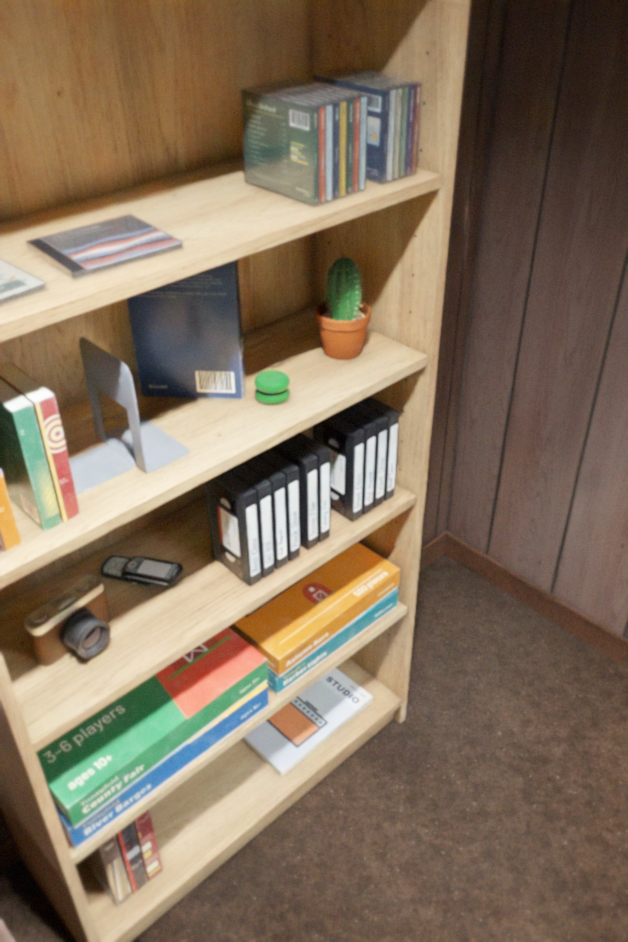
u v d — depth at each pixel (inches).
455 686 80.06
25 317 33.15
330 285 51.47
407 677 73.35
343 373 52.32
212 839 64.17
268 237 40.18
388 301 54.73
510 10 62.59
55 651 48.19
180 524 58.58
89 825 51.16
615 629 80.96
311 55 50.74
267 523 51.71
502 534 87.13
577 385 72.32
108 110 43.30
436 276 50.76
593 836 67.74
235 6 45.76
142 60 43.40
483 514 88.00
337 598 63.02
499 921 62.42
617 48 58.03
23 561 38.60
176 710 53.93
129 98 43.82
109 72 42.46
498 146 68.20
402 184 45.86
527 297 72.39
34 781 45.21
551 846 67.09
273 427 47.45
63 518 40.69
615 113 60.02
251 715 58.75
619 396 69.64
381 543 66.84
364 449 55.79
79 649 47.25
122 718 53.47
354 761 73.54
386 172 45.53
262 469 51.31
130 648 49.44
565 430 75.33
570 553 81.15
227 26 45.95
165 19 43.30
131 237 38.88
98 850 55.76
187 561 55.50
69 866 50.80
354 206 43.35
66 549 39.91
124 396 41.86
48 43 39.77
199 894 64.24
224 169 48.34
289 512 52.82
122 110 43.84
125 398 41.87
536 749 74.36
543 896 63.89
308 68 51.01
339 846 67.25
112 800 51.69
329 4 48.12
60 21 39.71
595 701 78.50
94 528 40.57
